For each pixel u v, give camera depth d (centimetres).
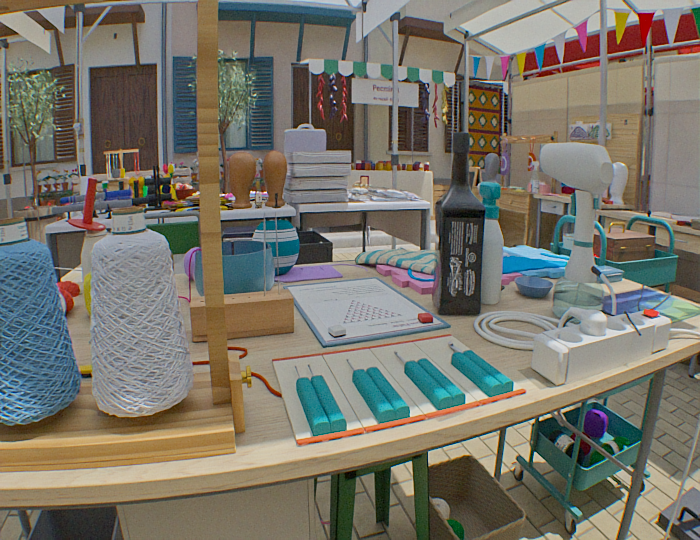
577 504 133.3
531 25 372.5
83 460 33.8
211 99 36.8
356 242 591.2
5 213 593.3
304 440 40.1
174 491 34.8
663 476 138.5
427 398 47.6
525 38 405.1
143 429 36.9
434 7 713.6
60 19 244.5
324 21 689.6
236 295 67.6
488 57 401.8
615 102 323.1
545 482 133.5
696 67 242.8
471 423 43.7
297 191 273.6
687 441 156.4
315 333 66.2
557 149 70.5
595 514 127.4
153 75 650.0
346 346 62.6
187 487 35.1
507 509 119.0
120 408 35.4
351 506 93.9
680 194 269.4
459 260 72.9
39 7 32.1
